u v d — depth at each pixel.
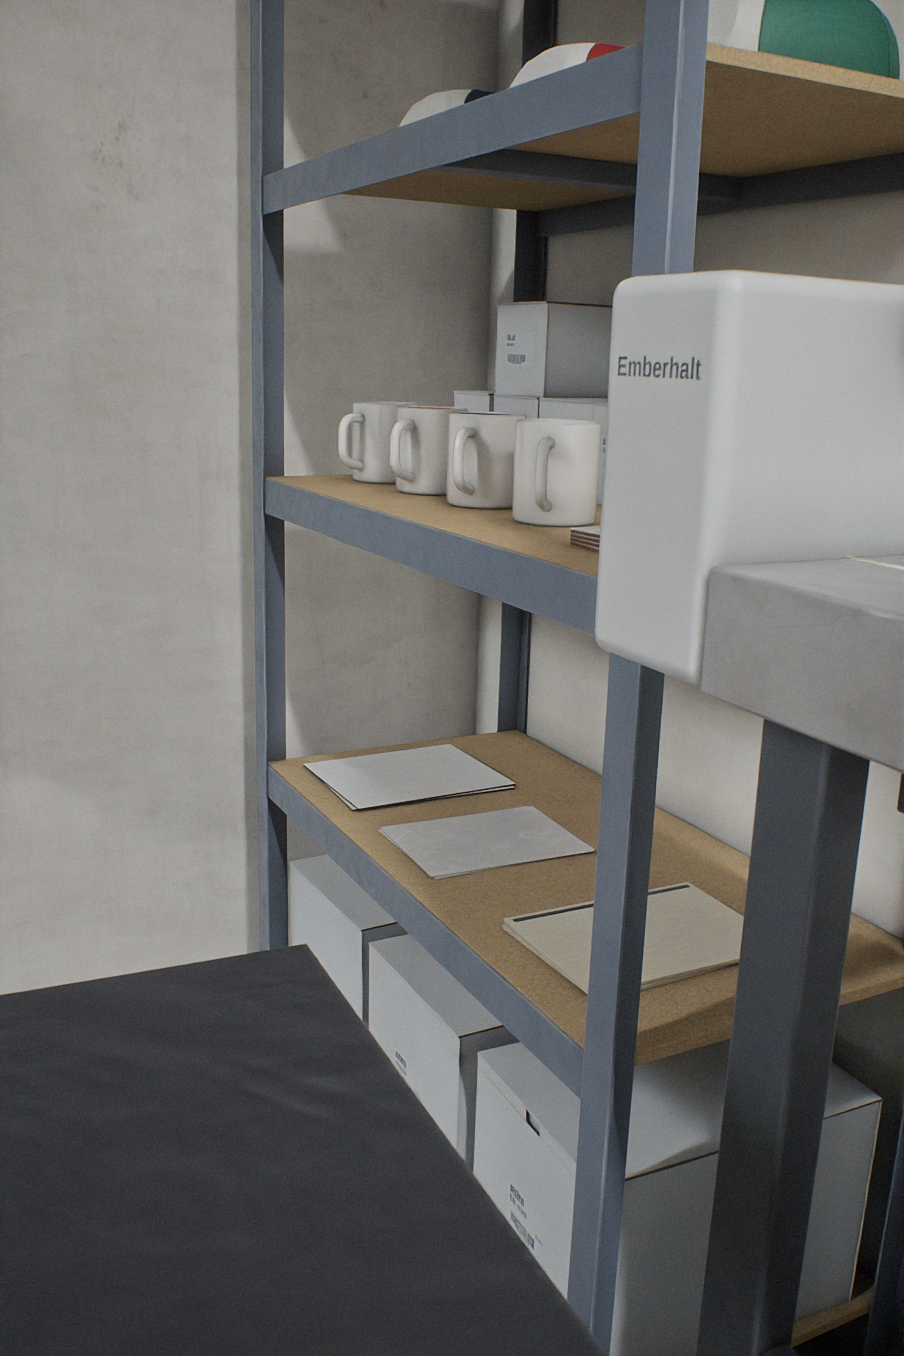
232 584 1.714
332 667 1.816
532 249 1.646
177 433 1.628
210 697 1.740
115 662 1.664
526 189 1.421
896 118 0.937
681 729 1.478
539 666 1.762
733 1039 0.834
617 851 0.898
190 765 1.750
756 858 0.796
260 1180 0.466
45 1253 0.422
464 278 1.762
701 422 0.634
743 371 0.621
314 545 1.756
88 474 1.588
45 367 1.531
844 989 1.080
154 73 1.503
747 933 0.811
